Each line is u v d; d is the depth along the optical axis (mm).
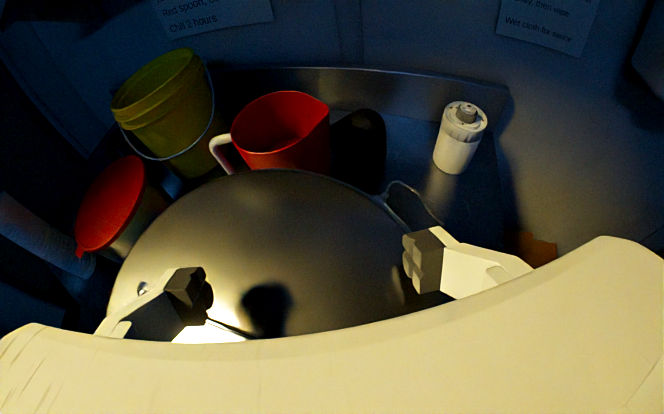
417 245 82
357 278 108
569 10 202
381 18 341
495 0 253
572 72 280
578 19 204
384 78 412
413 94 422
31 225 240
